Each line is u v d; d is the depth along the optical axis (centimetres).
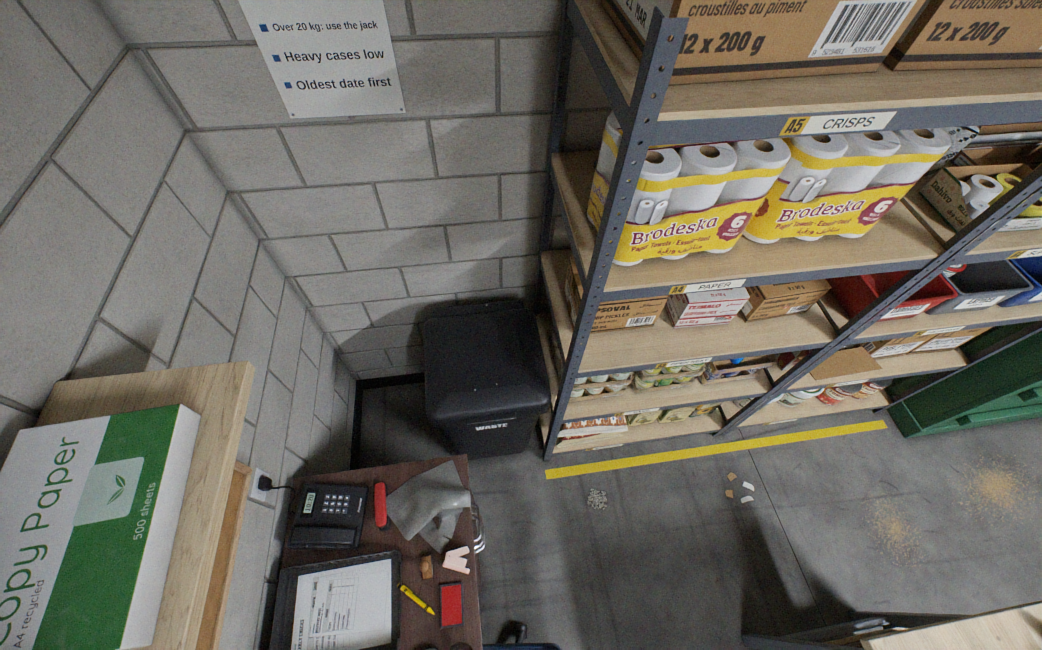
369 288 173.5
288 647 120.7
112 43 89.5
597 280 98.3
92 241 79.5
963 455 235.6
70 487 56.1
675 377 182.6
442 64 106.7
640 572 198.9
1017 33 72.2
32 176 70.2
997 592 199.7
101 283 80.5
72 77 79.0
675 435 224.3
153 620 52.2
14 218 66.1
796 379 177.4
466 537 138.0
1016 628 116.3
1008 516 218.6
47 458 58.0
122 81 91.0
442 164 130.6
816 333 150.8
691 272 106.1
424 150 125.7
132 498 55.7
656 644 184.1
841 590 197.8
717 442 234.6
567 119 124.7
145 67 97.6
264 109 109.3
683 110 66.0
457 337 164.7
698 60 67.3
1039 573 204.7
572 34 103.9
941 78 74.7
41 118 72.2
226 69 100.4
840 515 216.0
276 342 147.8
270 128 113.6
